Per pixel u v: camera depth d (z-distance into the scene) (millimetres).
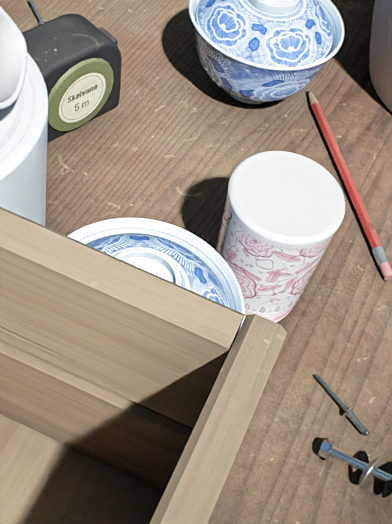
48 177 559
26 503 399
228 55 560
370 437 484
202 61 598
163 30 665
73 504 402
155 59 644
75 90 549
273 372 499
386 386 506
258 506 450
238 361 288
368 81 668
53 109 548
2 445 414
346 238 569
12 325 345
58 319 327
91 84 557
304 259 466
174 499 257
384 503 462
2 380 389
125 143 588
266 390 491
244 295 500
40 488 404
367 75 672
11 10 652
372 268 557
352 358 513
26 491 402
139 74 631
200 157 591
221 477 265
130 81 625
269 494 455
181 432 358
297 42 567
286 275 477
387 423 491
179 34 665
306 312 528
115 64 567
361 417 491
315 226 456
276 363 503
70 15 555
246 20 564
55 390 374
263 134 614
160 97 620
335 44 589
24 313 334
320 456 472
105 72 560
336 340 519
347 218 579
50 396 381
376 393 502
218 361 303
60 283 307
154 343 312
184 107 618
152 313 298
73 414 385
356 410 493
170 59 646
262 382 287
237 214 456
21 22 645
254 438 472
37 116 445
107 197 557
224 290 458
